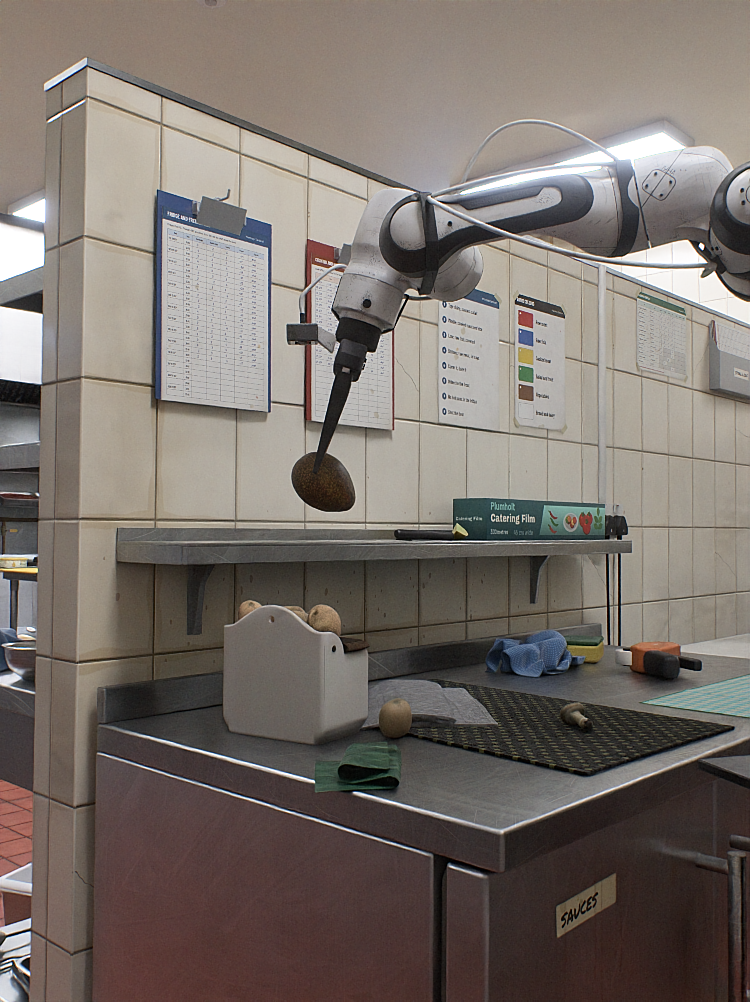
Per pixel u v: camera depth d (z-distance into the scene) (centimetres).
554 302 227.9
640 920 110.1
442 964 93.3
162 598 146.1
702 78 380.1
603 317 239.5
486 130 431.0
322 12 333.5
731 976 116.8
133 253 143.4
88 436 137.4
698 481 283.4
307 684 122.6
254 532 158.9
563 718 132.0
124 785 129.8
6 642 172.6
